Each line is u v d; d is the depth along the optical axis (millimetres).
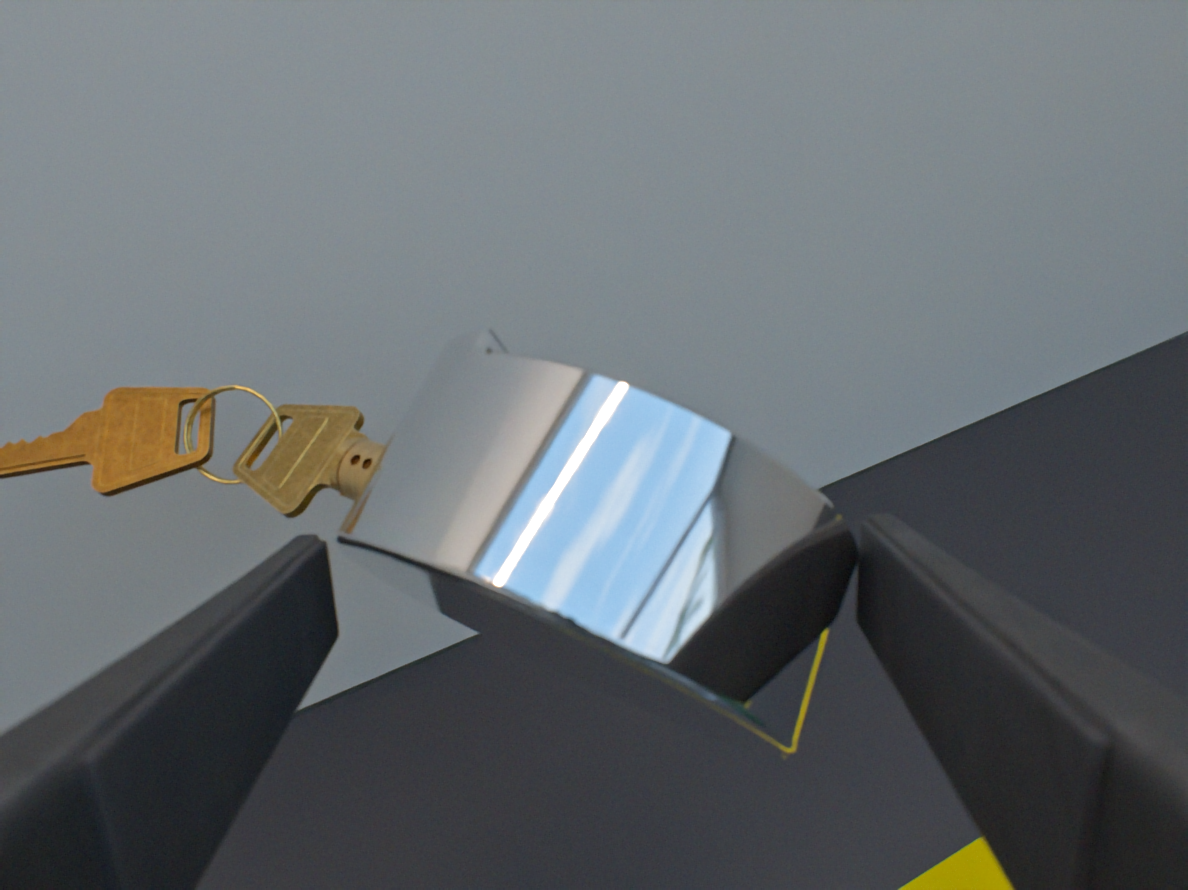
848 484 344
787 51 230
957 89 264
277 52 176
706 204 244
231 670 84
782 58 230
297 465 156
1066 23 270
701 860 223
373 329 218
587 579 85
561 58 203
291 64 178
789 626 94
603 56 207
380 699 279
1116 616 274
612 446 90
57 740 62
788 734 96
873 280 293
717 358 279
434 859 231
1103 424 359
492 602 89
